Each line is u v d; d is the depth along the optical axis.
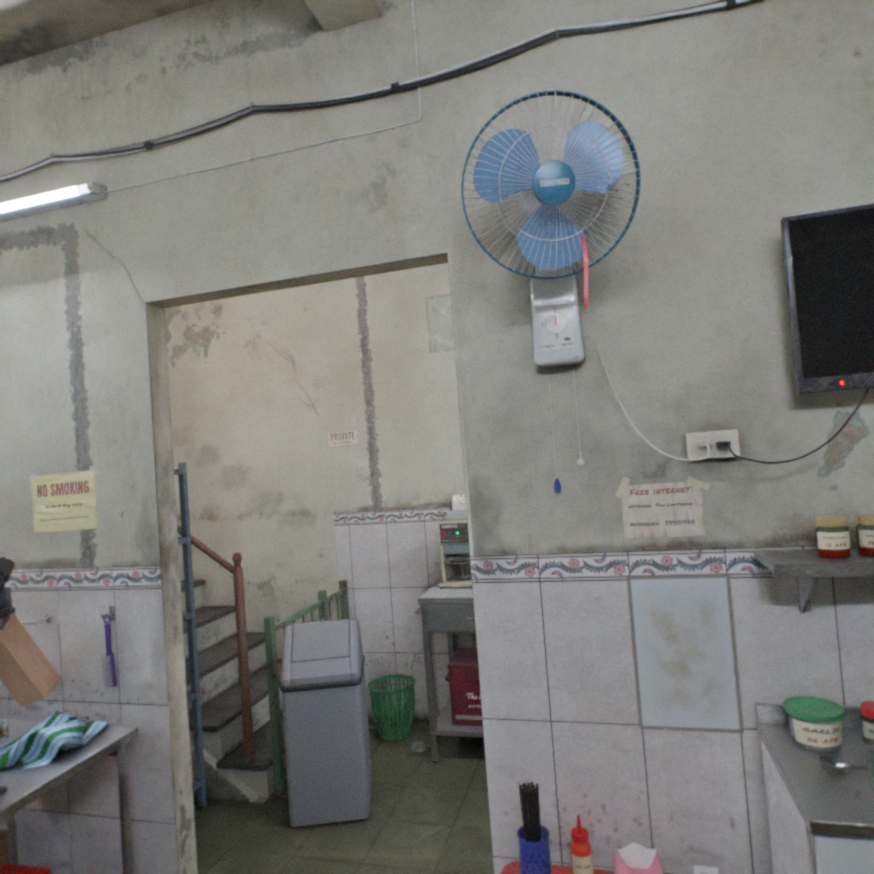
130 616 2.191
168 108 2.183
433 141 1.920
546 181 1.465
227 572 4.198
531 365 1.828
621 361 1.760
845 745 1.495
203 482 4.259
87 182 2.273
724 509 1.682
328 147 2.015
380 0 1.957
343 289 4.003
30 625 2.310
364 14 1.957
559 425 1.803
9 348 2.358
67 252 2.291
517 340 1.840
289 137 2.054
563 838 1.781
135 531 2.191
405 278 3.891
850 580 1.599
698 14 1.720
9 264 2.365
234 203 2.105
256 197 2.083
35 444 2.317
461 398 1.883
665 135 1.738
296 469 4.072
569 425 1.795
